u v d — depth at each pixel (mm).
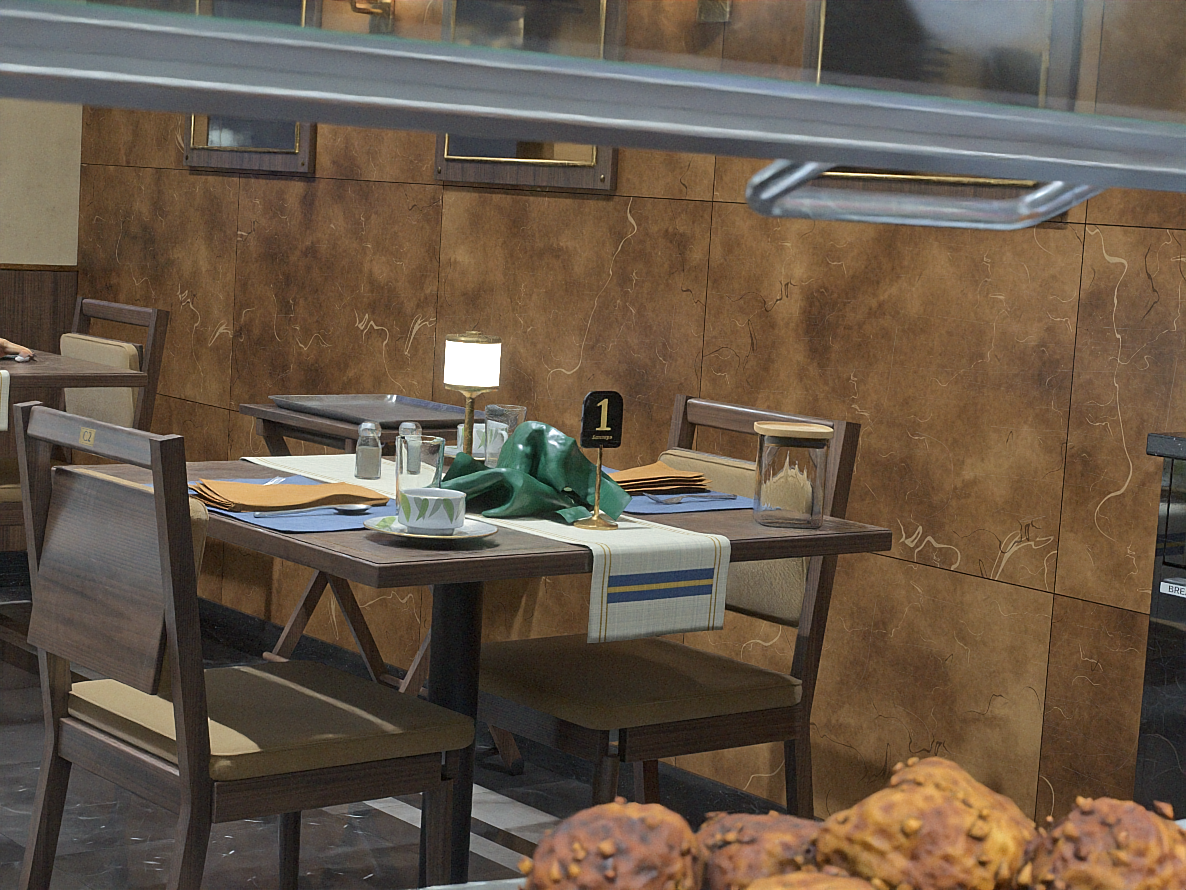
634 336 4493
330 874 3922
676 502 3380
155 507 2805
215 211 5790
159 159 6018
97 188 6305
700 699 3386
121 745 3027
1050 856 594
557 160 4631
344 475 3489
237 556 5743
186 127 5855
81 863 3898
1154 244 3505
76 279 6405
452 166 4930
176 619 2816
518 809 4408
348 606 4862
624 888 559
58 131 6329
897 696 3954
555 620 4715
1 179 6241
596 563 2908
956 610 3842
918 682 3914
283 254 5534
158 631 2841
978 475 3797
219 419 5799
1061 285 3649
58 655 3031
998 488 3763
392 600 5192
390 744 3034
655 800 3900
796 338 4132
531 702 3383
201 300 5858
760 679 3494
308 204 5438
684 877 572
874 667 3996
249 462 3583
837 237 4044
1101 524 3597
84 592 2997
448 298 4991
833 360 4059
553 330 4698
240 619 5710
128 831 4103
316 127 5398
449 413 4693
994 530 3772
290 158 5456
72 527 3043
